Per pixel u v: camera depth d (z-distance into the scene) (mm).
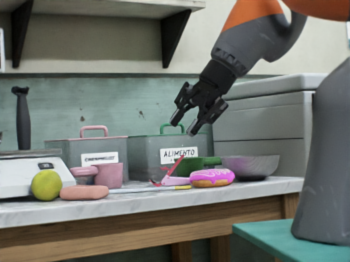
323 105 730
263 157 1404
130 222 1219
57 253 1137
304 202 742
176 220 1275
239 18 1298
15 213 1061
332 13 742
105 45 1832
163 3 1710
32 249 1112
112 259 1821
